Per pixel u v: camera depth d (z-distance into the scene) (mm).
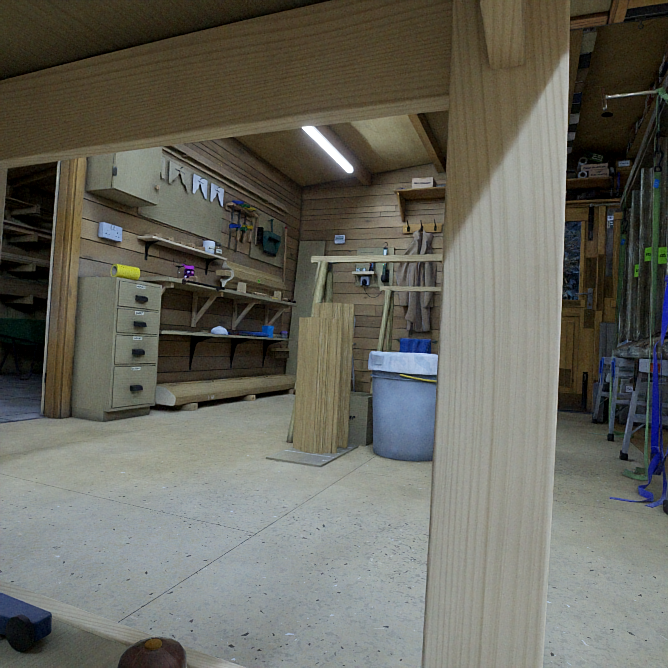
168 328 3510
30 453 1915
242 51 397
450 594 296
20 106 497
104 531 1209
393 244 5000
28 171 4796
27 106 493
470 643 290
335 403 2193
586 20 376
